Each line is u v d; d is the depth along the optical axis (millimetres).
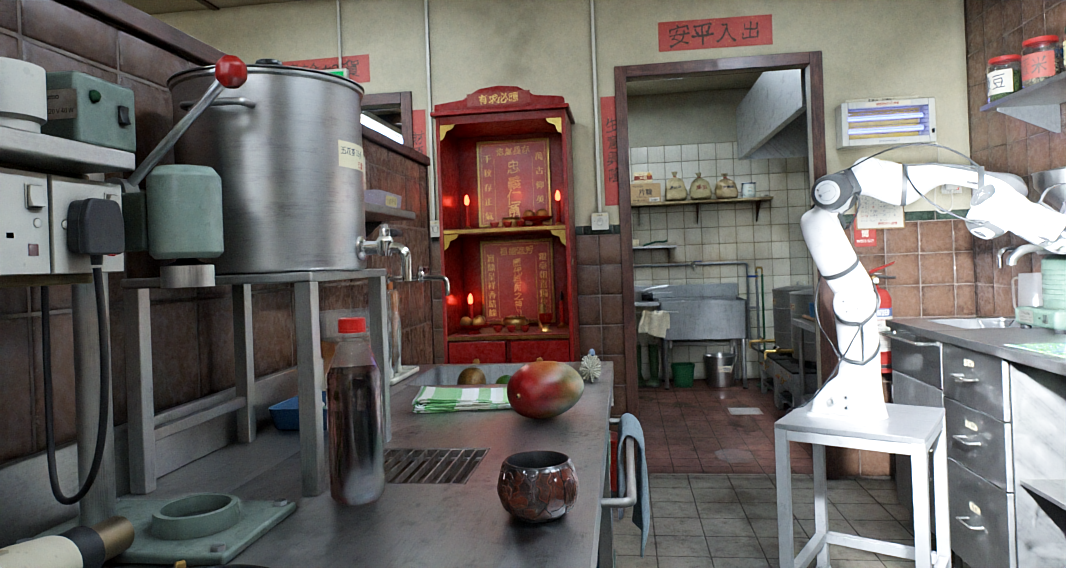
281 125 895
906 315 3446
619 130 3625
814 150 3493
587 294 3662
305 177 909
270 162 889
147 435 896
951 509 2389
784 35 3524
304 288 859
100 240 632
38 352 795
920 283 3439
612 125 3640
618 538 2859
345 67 3840
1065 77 2257
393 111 5005
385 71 3810
